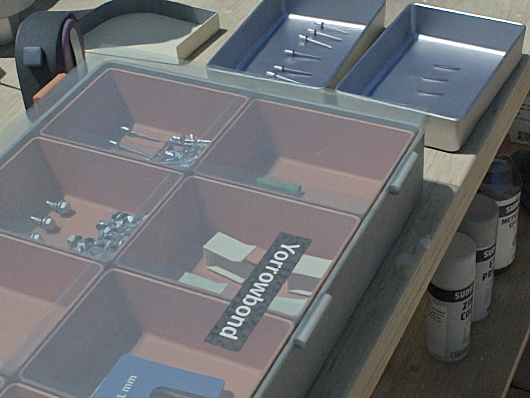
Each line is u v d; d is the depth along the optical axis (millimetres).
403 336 1570
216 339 580
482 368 1511
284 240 641
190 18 1009
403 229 755
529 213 1770
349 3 970
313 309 608
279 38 972
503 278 1652
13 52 994
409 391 1487
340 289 648
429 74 906
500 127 876
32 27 874
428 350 1534
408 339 1565
